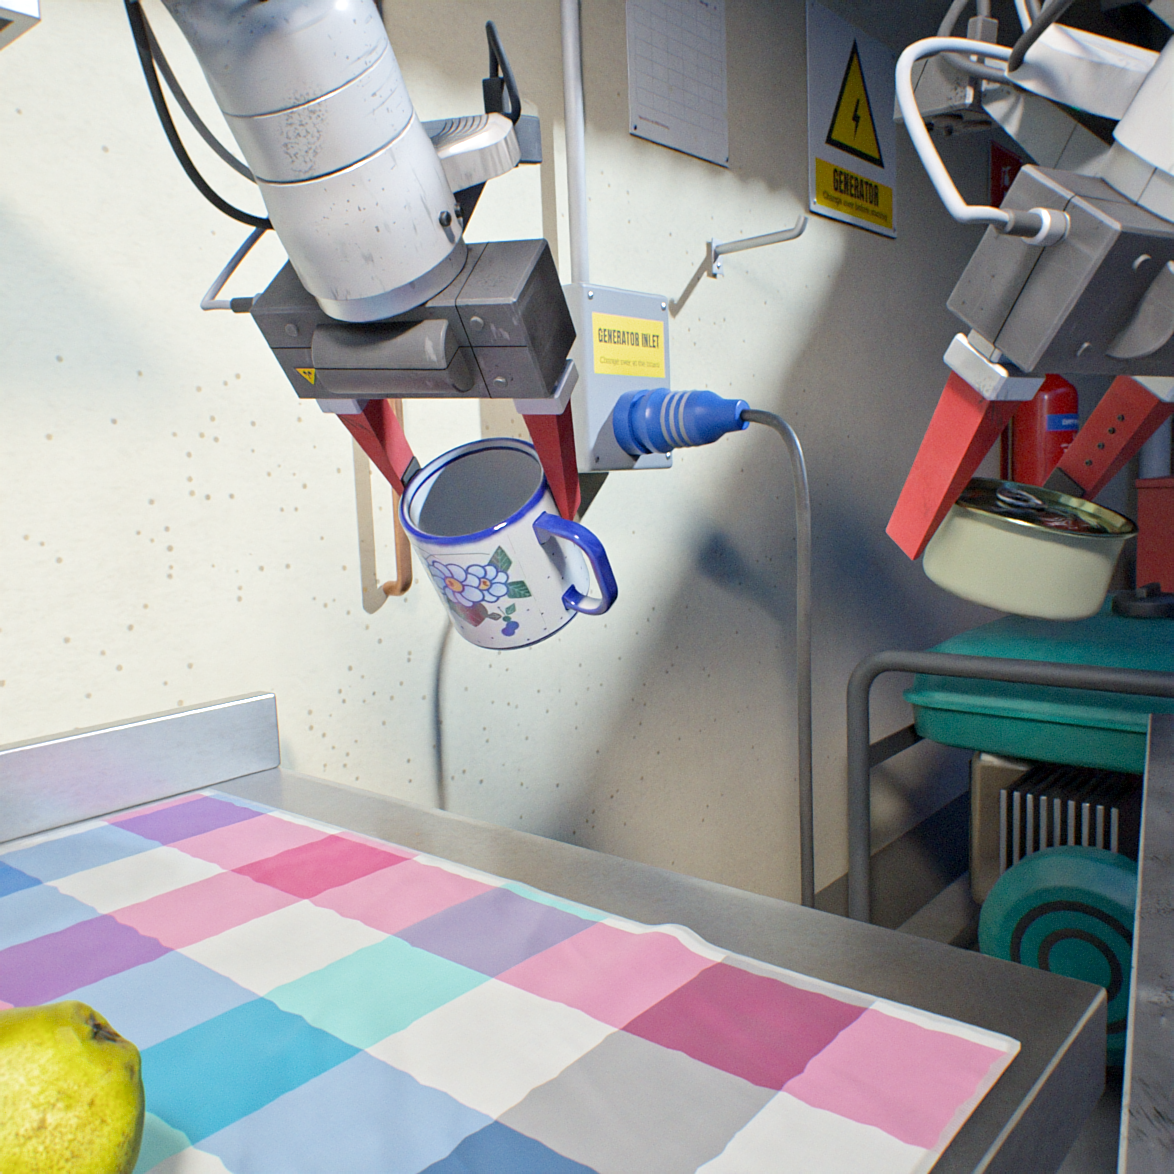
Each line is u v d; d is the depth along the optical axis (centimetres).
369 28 38.2
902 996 43.6
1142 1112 29.5
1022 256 35.4
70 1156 28.0
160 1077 39.7
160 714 75.7
